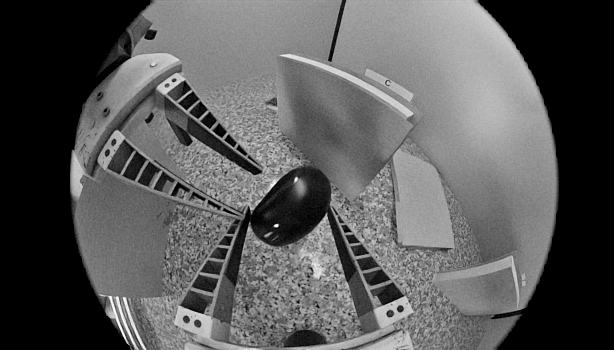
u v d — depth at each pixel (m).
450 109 0.305
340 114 0.195
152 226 0.146
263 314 0.165
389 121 0.142
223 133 0.091
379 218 0.294
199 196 0.073
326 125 0.234
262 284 0.194
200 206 0.068
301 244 0.243
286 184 0.111
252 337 0.135
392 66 0.428
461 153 0.325
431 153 0.449
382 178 0.358
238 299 0.170
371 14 0.316
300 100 0.247
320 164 0.322
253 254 0.219
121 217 0.072
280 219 0.106
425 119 0.419
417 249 0.264
